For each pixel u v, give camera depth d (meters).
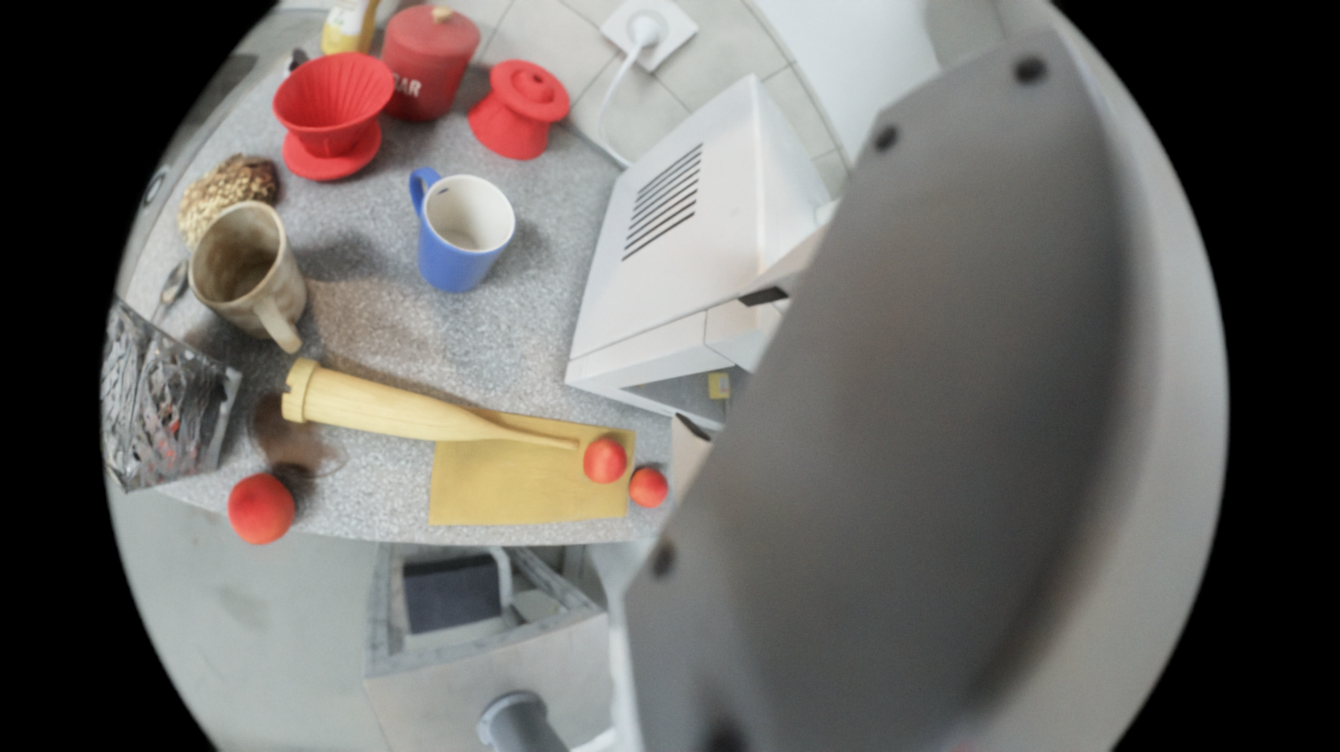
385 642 0.329
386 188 0.221
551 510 0.340
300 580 0.566
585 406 0.386
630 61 0.227
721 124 0.257
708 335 0.200
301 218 0.165
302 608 0.547
